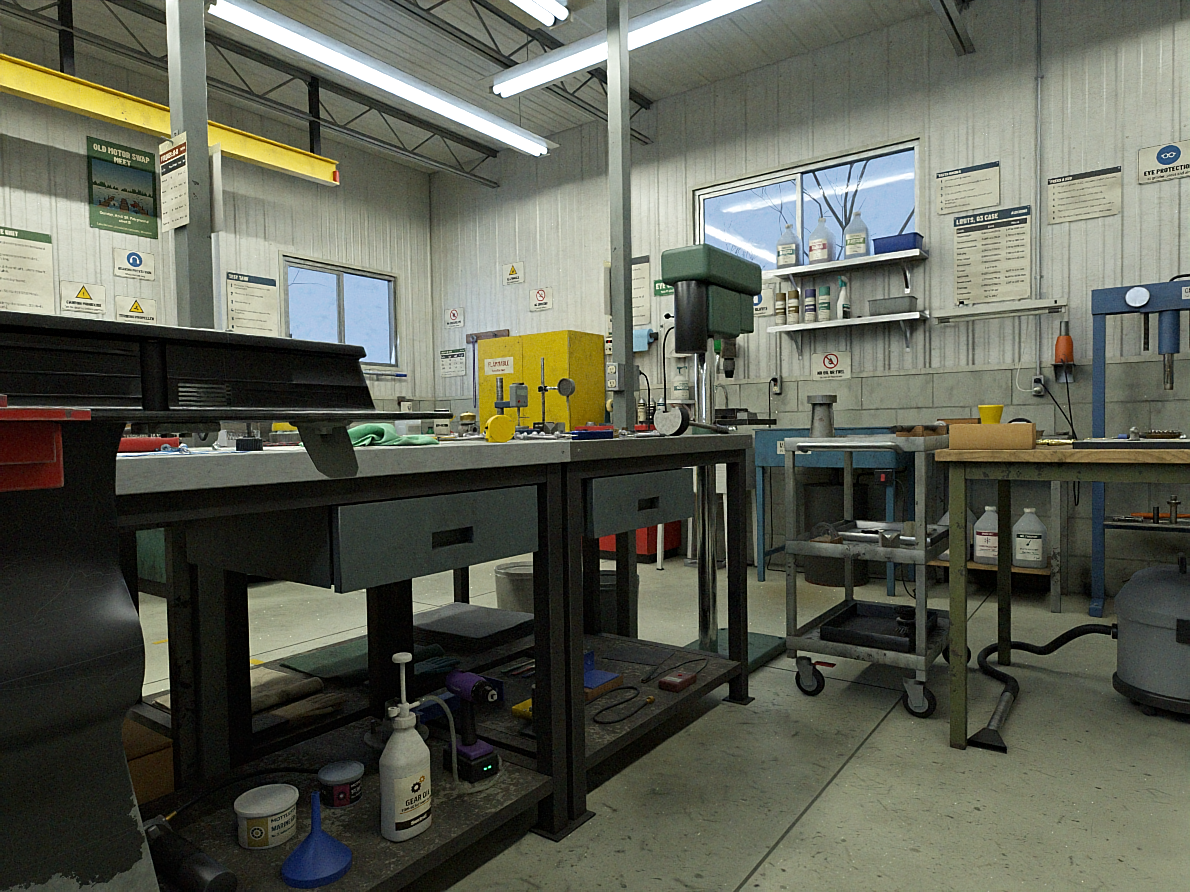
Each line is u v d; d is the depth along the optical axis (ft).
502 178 20.777
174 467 3.293
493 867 5.203
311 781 5.553
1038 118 13.138
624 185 9.171
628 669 8.003
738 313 9.472
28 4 13.382
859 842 5.430
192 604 5.775
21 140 14.307
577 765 5.784
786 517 8.394
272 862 4.509
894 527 9.715
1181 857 5.171
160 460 3.246
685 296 8.790
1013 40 13.390
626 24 9.189
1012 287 13.521
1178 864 5.091
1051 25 13.043
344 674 7.685
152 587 14.380
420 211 22.255
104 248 15.470
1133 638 7.674
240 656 6.024
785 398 16.145
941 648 8.164
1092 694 8.277
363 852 4.599
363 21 14.134
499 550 5.095
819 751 6.958
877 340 14.983
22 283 14.310
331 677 7.734
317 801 4.409
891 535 8.493
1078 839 5.417
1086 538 13.007
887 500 13.141
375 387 20.974
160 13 13.662
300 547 4.315
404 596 6.951
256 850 4.643
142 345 2.169
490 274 21.176
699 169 17.181
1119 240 12.574
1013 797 6.040
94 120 15.296
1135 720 7.540
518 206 20.473
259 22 11.743
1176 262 12.140
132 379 2.123
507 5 8.911
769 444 14.361
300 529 4.308
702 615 9.281
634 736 6.450
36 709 1.898
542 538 5.524
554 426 8.054
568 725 5.756
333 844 4.423
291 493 3.828
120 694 2.071
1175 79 12.061
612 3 9.118
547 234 19.906
